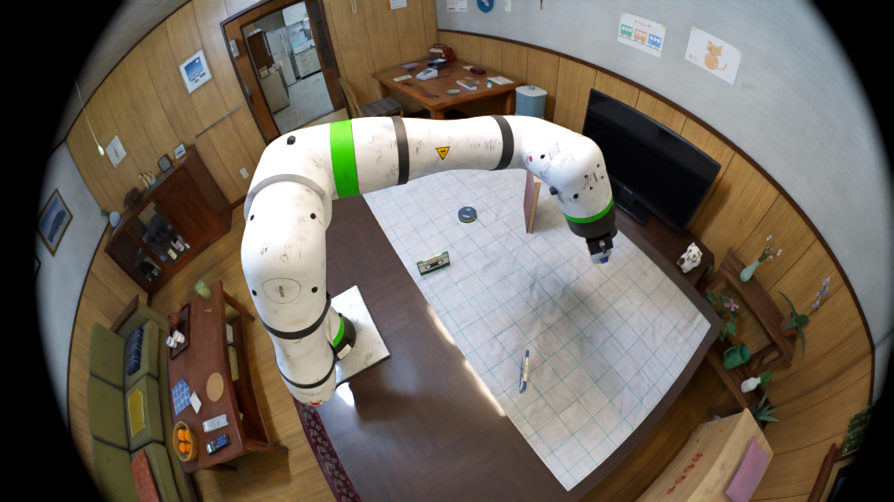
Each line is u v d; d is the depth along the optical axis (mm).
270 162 278
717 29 533
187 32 806
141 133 1042
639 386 663
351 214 1123
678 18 670
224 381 925
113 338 782
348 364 740
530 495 526
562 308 831
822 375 477
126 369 778
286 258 223
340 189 375
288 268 227
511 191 1147
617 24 985
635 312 801
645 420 602
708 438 826
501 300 860
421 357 767
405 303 870
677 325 756
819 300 539
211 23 940
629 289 852
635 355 720
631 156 1211
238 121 1856
